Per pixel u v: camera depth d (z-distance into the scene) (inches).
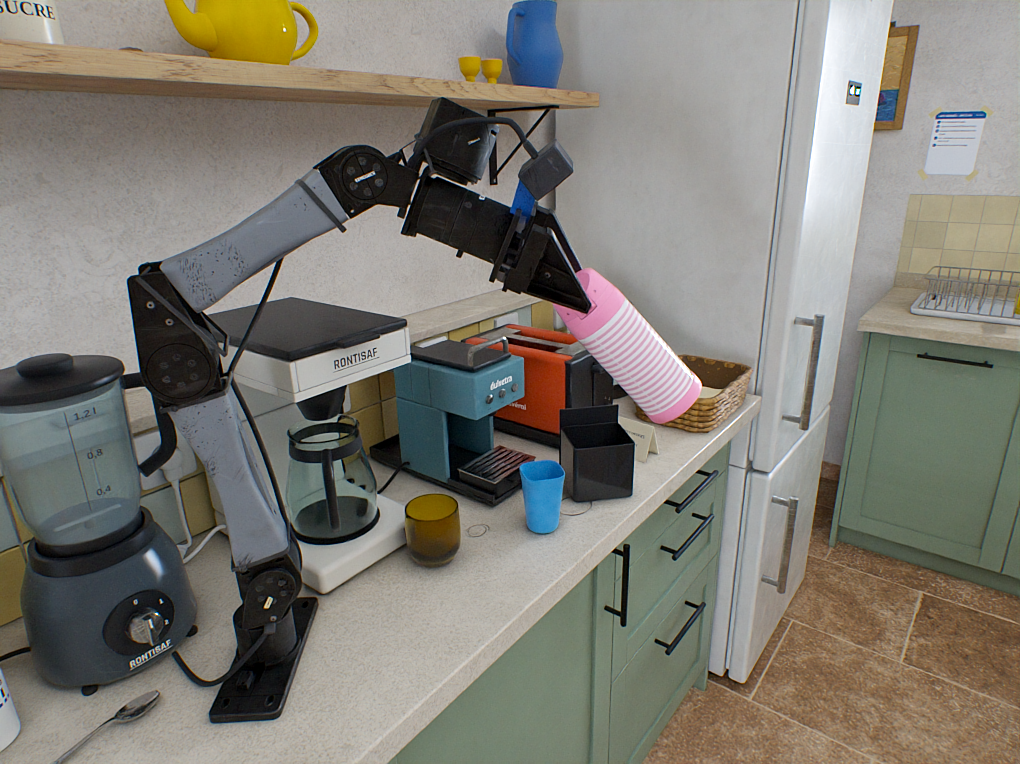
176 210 40.20
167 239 40.11
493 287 65.97
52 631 27.68
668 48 57.45
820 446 79.78
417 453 45.74
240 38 35.31
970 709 69.94
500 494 42.84
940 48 91.80
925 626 81.95
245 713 26.94
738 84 54.74
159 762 25.33
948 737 66.74
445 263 59.82
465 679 30.09
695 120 57.75
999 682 73.29
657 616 56.11
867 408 89.67
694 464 49.15
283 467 39.23
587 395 50.18
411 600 34.08
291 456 35.57
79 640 27.84
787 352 58.96
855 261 105.96
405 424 45.66
